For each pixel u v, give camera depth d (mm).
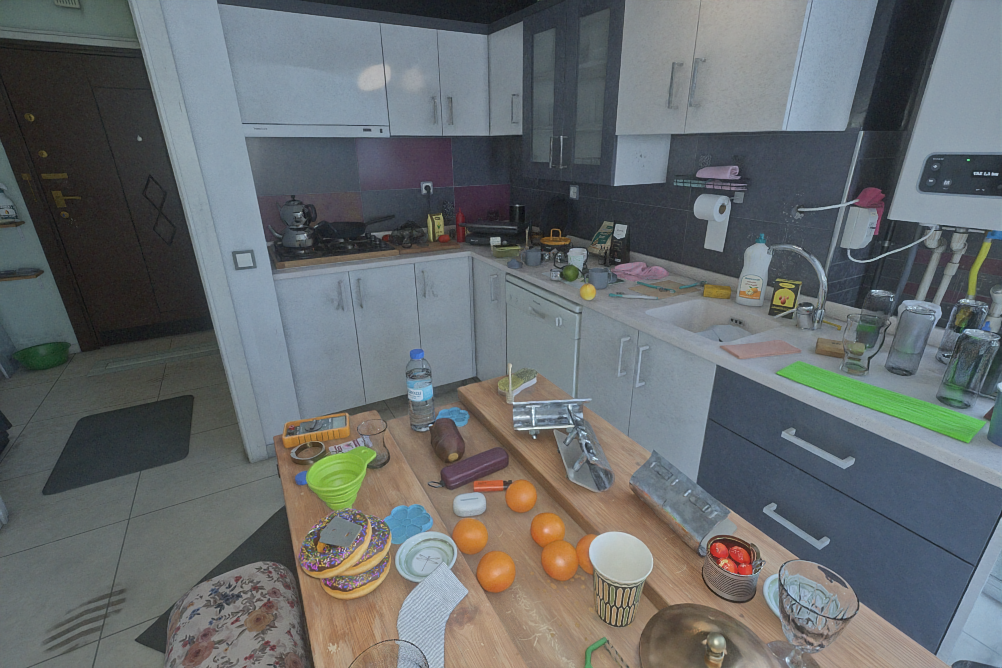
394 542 800
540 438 1081
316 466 842
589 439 968
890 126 1553
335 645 640
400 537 800
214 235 1972
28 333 3455
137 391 3048
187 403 2888
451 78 2618
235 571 1225
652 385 1639
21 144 3138
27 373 3299
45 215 3288
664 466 868
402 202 3020
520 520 895
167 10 1702
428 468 1039
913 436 982
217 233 1987
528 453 1029
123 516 2028
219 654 1031
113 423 2689
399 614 676
